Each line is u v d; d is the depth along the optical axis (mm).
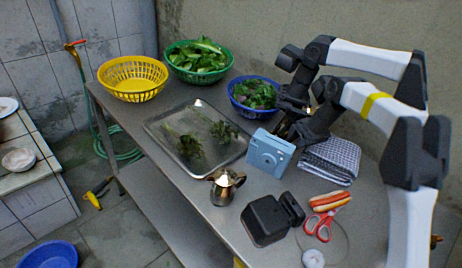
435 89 745
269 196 707
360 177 886
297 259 666
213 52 1140
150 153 845
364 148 982
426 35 708
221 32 1267
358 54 658
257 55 1166
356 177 883
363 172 903
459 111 727
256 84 1025
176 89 1099
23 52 1373
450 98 729
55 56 1487
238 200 765
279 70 1113
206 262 1178
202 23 1338
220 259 1194
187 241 1232
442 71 716
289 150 762
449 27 668
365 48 657
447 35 677
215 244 1239
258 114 989
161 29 1635
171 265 1341
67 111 1723
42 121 1650
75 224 1428
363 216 780
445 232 777
